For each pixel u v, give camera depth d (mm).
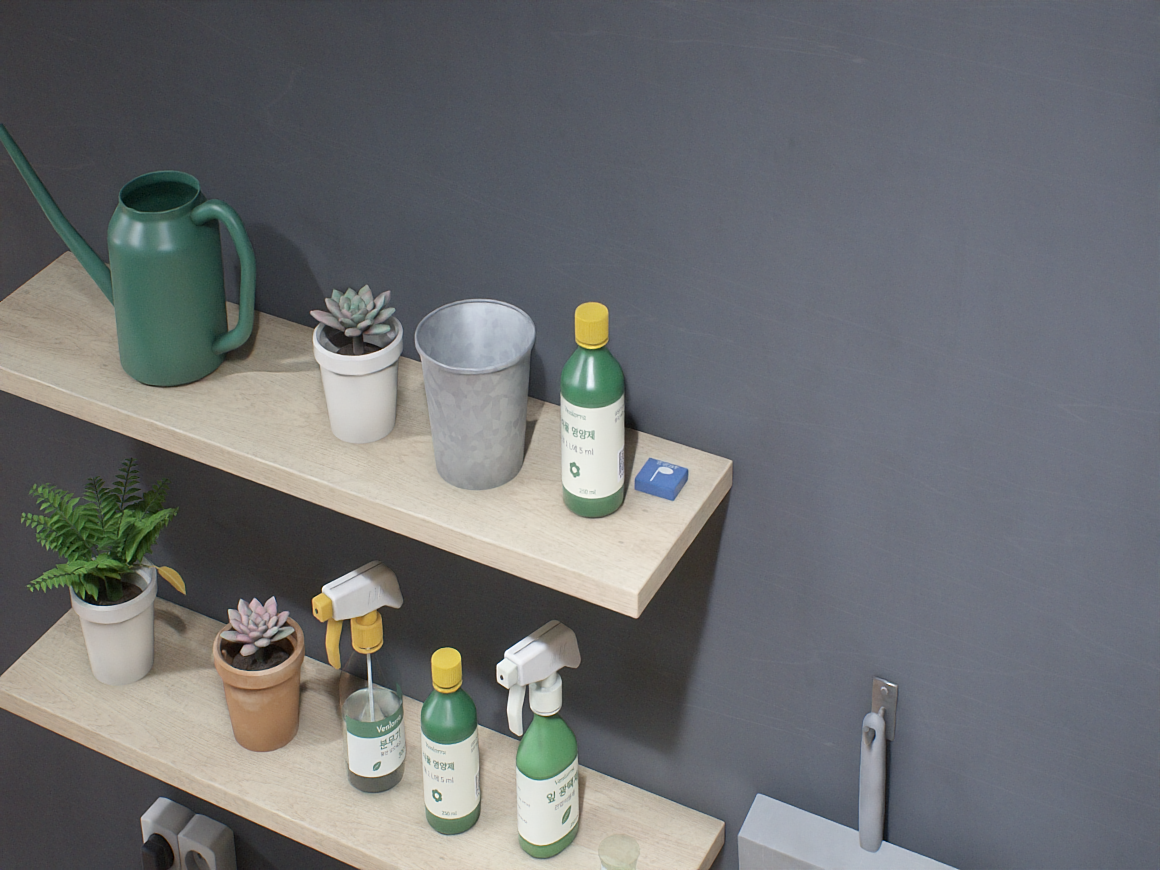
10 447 2436
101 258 2248
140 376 2046
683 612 2026
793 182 1797
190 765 2173
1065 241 1691
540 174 1924
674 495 1880
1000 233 1717
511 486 1905
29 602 2522
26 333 2133
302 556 2258
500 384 1855
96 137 2187
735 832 2094
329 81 2007
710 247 1862
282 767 2168
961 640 1879
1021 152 1683
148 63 2114
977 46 1669
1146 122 1621
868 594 1911
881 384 1825
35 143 2235
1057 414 1751
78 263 2244
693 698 2058
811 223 1802
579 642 2106
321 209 2070
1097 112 1638
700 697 2053
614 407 1825
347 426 1957
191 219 2004
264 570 2296
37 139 2232
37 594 2509
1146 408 1708
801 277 1826
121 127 2164
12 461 2443
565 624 2106
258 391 2038
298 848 2437
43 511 2447
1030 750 1884
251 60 2046
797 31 1743
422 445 1959
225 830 2482
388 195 2021
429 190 1995
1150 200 1643
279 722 2175
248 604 2194
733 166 1820
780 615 1969
